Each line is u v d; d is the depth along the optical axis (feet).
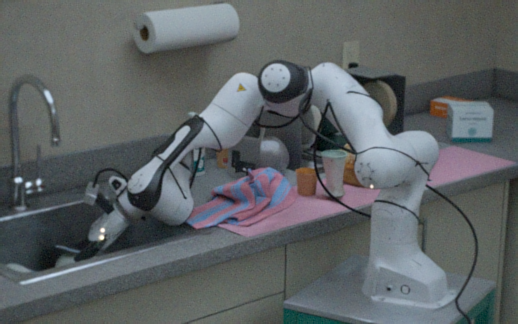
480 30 14.159
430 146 9.584
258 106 9.823
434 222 11.444
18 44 10.295
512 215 12.295
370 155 9.215
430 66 13.753
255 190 10.256
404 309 9.556
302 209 10.474
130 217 10.199
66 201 10.592
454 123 12.520
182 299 9.626
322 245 10.523
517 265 12.384
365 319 9.363
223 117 9.747
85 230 10.695
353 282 10.076
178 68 11.442
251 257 10.003
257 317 10.224
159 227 10.266
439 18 13.647
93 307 9.072
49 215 10.430
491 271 12.225
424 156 9.506
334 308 9.557
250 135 12.161
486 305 10.045
